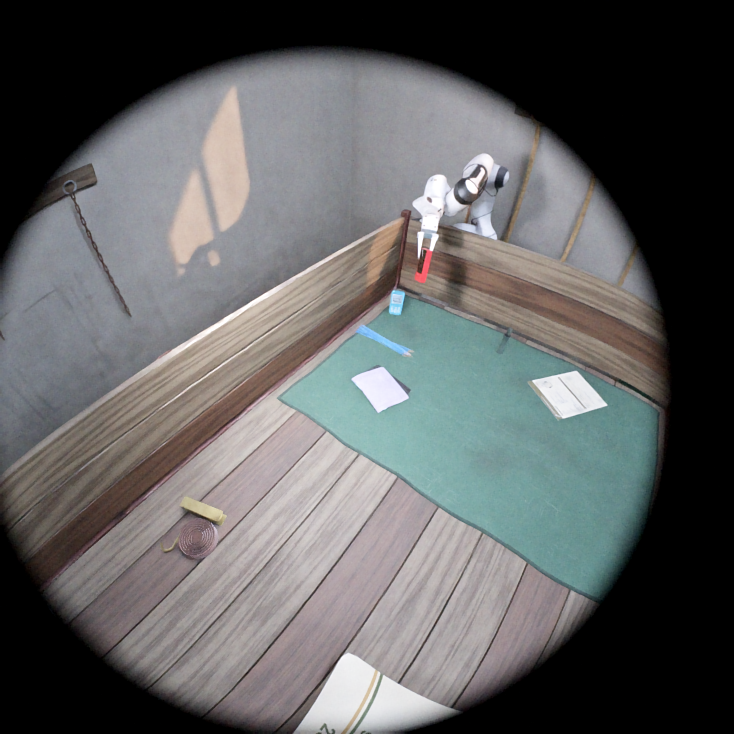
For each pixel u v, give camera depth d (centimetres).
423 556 82.7
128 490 88.8
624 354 114.8
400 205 250.1
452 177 209.9
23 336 129.8
